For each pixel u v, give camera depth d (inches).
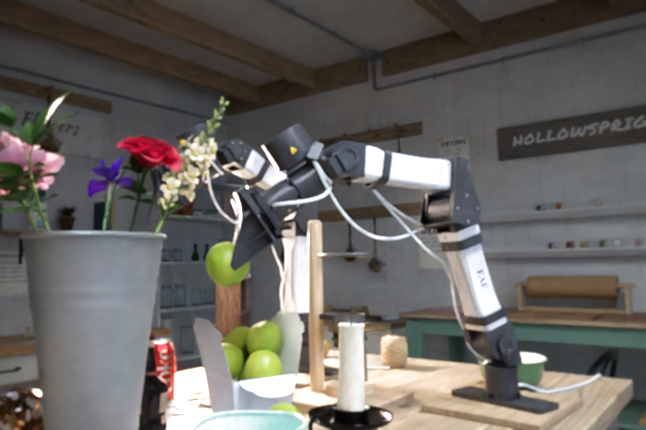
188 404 44.97
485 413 38.83
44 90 144.81
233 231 188.27
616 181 120.34
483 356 42.01
